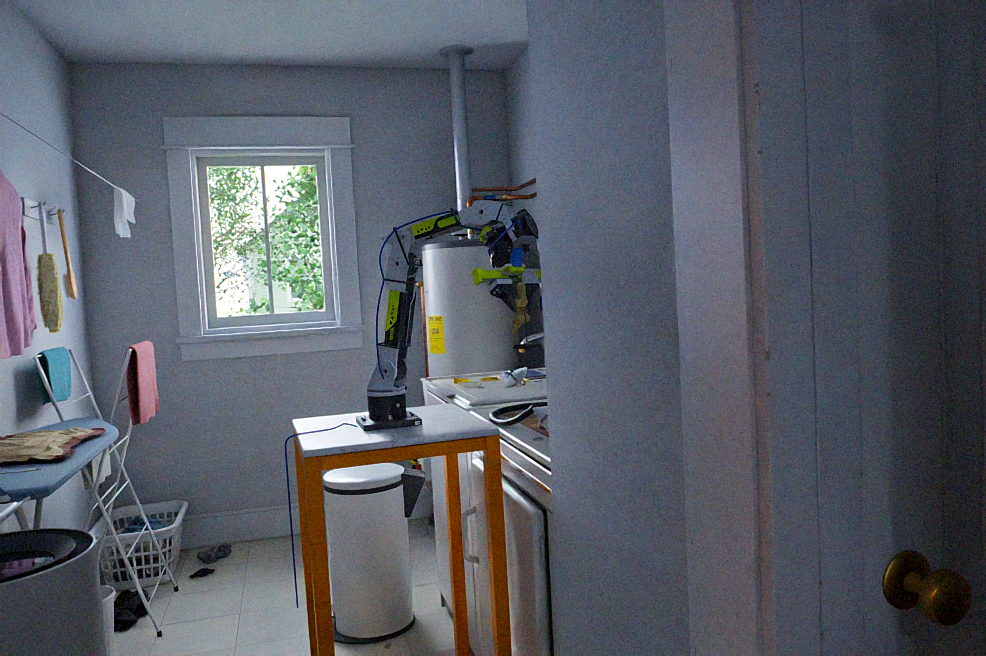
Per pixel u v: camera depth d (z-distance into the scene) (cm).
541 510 166.3
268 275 396.6
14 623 85.0
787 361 69.8
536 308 394.9
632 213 101.2
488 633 200.7
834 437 71.6
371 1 307.5
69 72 358.8
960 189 78.6
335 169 393.4
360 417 185.5
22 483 168.1
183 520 379.9
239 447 387.3
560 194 126.6
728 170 72.1
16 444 210.4
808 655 71.8
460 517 208.6
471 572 228.9
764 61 68.0
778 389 69.7
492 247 166.4
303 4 306.3
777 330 69.4
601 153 109.5
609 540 116.2
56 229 323.5
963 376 79.6
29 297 265.0
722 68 71.8
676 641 97.0
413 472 281.6
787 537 70.6
